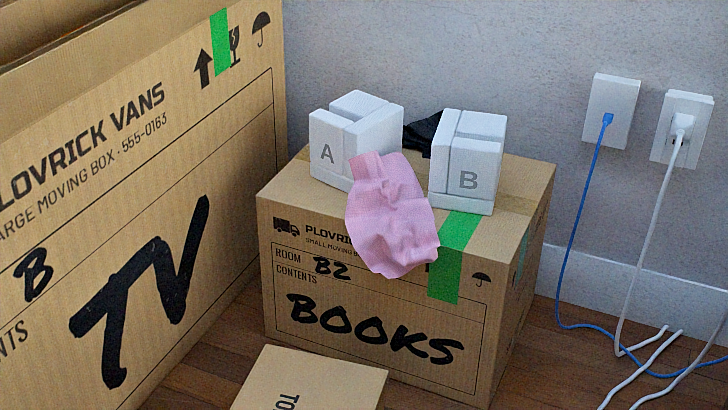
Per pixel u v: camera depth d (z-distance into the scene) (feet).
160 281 4.113
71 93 3.162
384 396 3.958
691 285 4.571
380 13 4.532
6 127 2.896
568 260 4.813
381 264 3.922
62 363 3.541
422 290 3.989
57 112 3.134
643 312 4.772
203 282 4.529
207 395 4.302
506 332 4.170
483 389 4.166
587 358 4.567
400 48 4.593
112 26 3.278
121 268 3.774
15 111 2.915
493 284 3.783
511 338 4.430
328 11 4.665
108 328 3.795
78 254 3.460
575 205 4.644
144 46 3.509
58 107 3.135
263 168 4.870
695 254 4.487
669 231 4.481
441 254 3.818
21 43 3.490
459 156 3.852
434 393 4.335
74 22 3.753
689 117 3.957
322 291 4.291
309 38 4.814
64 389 3.599
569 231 4.751
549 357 4.570
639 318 4.805
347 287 4.197
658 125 4.081
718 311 4.559
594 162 4.107
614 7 3.980
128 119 3.552
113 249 3.681
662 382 4.422
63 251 3.366
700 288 4.556
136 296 3.946
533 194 4.173
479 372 4.115
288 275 4.337
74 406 3.699
